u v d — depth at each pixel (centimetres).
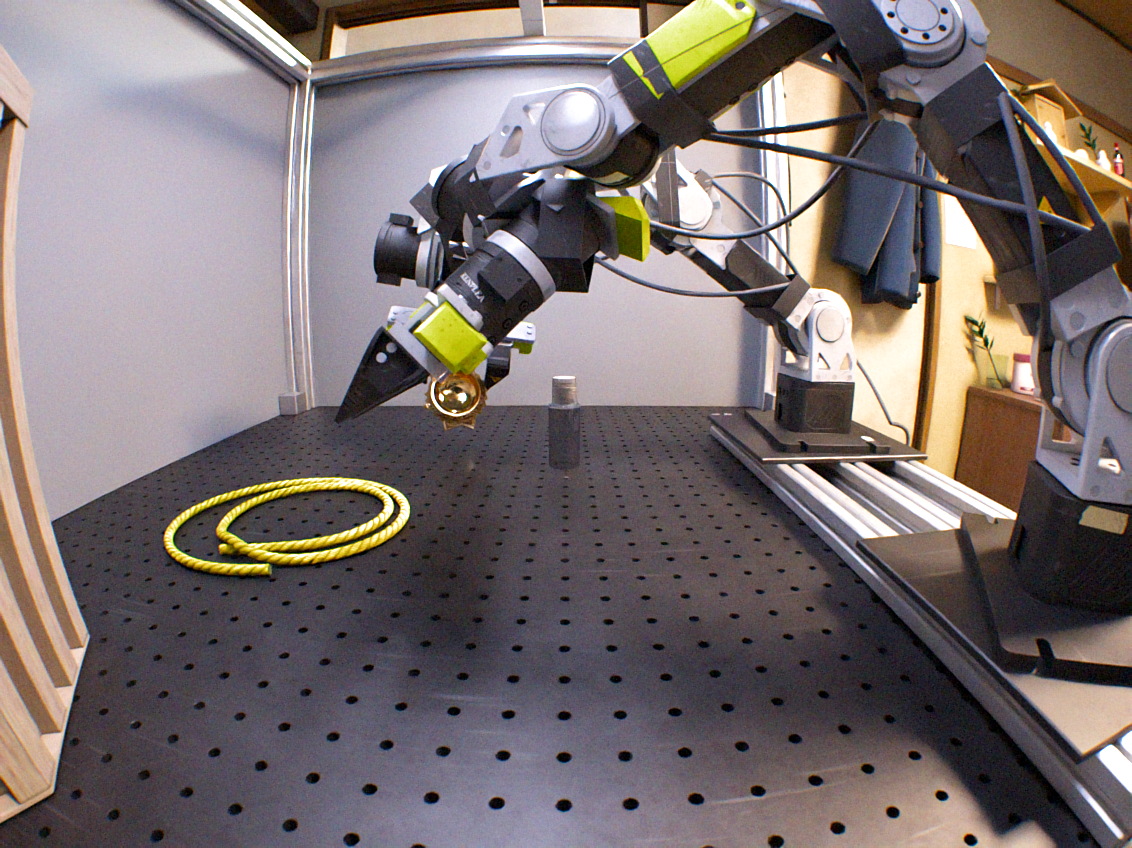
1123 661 11.8
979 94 15.4
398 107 79.7
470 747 18.7
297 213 80.2
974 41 15.0
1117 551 14.9
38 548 17.6
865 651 23.4
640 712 20.8
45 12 21.7
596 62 77.2
